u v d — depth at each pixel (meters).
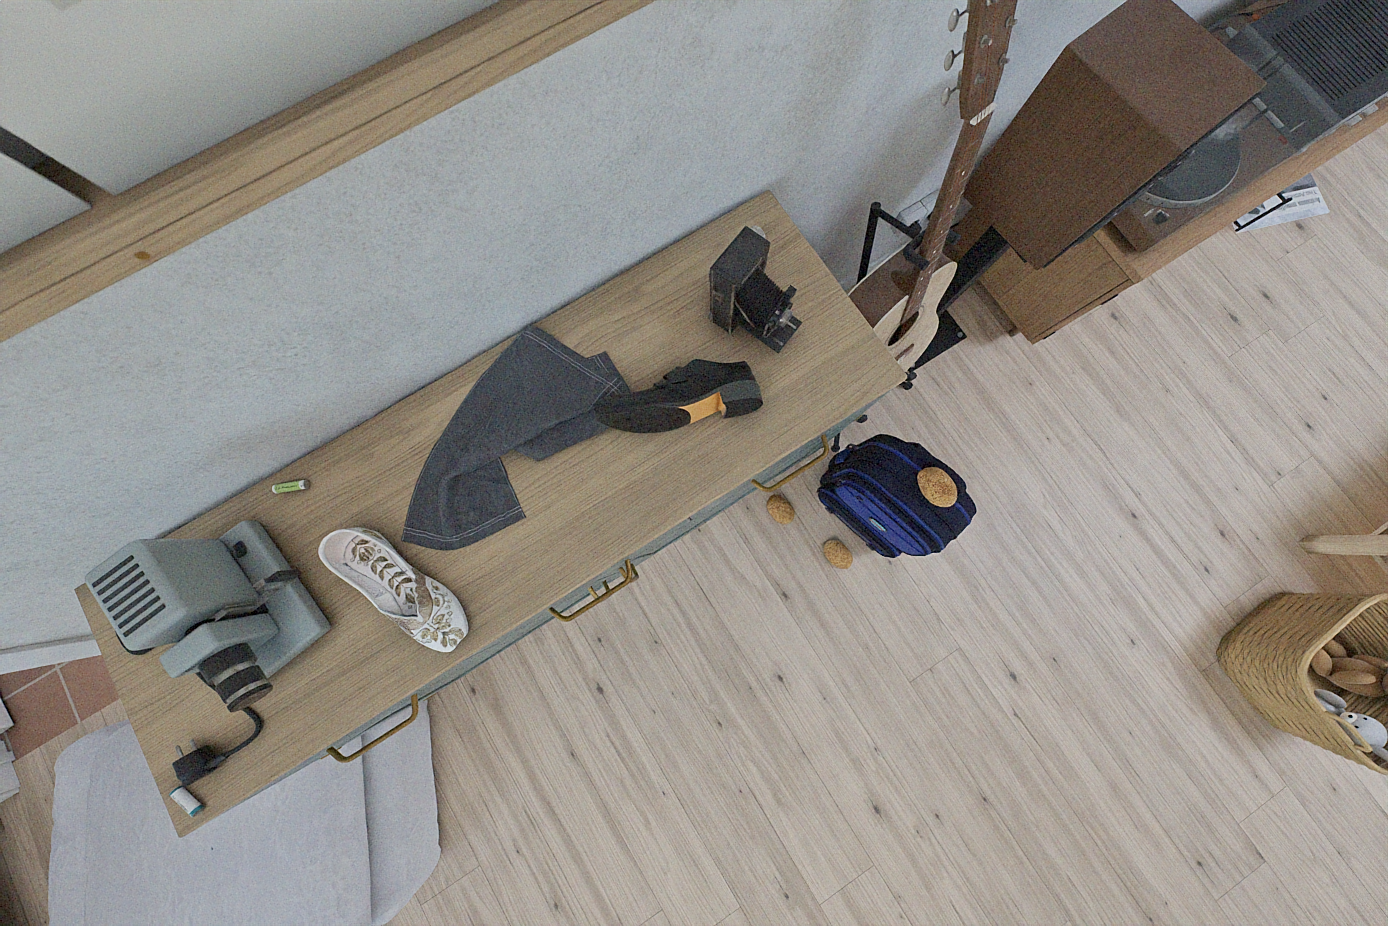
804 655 1.462
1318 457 1.559
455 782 1.406
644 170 0.665
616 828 1.386
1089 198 0.839
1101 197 0.823
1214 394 1.593
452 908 1.354
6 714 1.424
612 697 1.443
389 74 0.331
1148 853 1.376
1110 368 1.607
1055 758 1.416
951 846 1.379
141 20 0.276
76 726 1.431
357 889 1.082
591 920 1.349
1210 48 0.726
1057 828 1.386
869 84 0.775
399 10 0.331
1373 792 1.401
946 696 1.443
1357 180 1.719
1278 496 1.539
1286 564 1.505
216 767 0.688
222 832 1.037
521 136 0.521
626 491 0.760
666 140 0.640
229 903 1.015
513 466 0.766
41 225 0.323
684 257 0.824
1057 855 1.375
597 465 0.767
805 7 0.580
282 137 0.323
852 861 1.373
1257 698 1.391
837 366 0.793
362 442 0.773
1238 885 1.363
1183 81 0.717
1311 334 1.626
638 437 0.774
